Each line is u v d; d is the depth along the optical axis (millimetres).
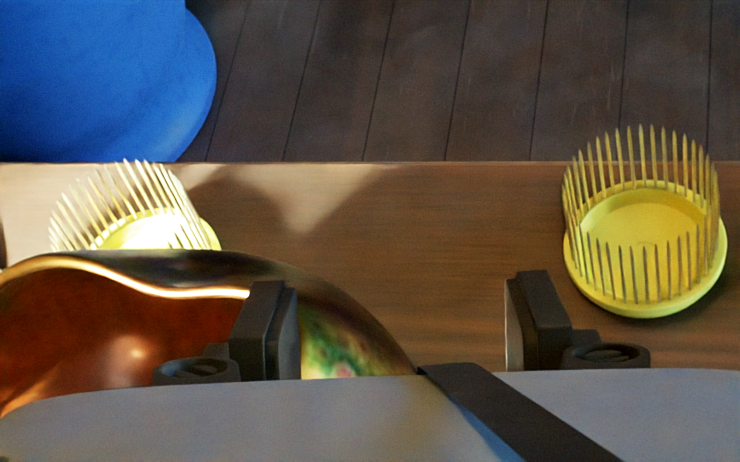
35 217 811
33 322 681
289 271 631
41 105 1845
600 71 1994
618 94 1964
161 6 1920
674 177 705
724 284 694
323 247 757
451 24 2105
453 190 761
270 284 237
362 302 731
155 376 196
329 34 2144
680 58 1978
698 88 1941
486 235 740
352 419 143
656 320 690
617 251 709
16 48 1762
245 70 2136
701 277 683
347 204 770
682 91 1944
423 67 2067
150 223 776
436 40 2092
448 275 730
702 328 683
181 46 2035
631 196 722
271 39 2163
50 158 1944
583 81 1990
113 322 696
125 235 776
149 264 619
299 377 241
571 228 672
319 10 2178
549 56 2030
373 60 2095
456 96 2022
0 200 824
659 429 137
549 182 751
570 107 1968
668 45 1996
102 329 696
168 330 698
